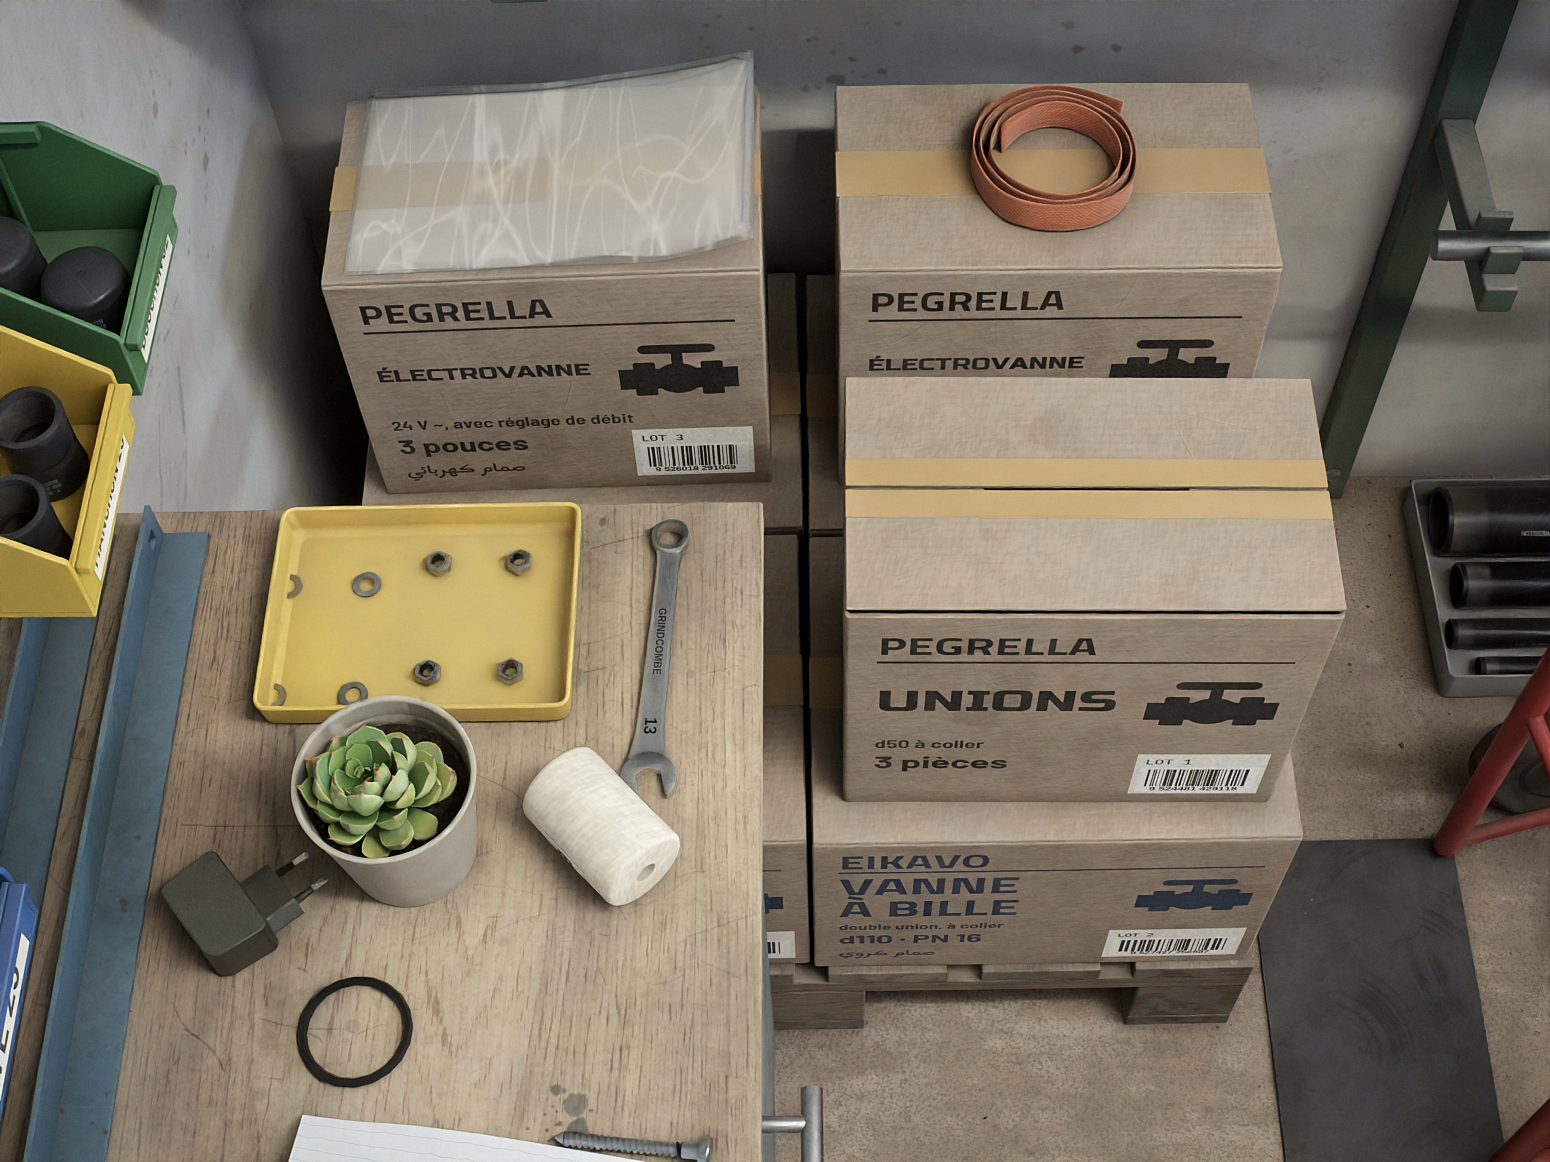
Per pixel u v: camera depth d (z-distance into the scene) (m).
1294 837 1.560
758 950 0.990
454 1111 0.950
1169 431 1.406
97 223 0.940
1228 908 1.674
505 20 1.662
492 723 1.060
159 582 1.109
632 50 1.692
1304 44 1.681
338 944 0.996
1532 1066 1.862
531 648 1.081
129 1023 0.976
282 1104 0.953
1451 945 1.924
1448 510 2.105
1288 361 2.051
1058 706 1.442
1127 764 1.518
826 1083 1.876
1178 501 1.374
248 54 1.669
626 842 0.969
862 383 1.435
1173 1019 1.885
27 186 0.917
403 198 1.552
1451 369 2.059
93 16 1.298
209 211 1.561
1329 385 2.085
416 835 0.957
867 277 1.509
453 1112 0.950
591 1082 0.956
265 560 1.119
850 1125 1.854
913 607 1.335
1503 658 2.065
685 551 1.112
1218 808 1.570
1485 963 1.919
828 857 1.584
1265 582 1.338
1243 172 1.546
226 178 1.607
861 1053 1.891
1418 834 1.993
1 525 0.828
